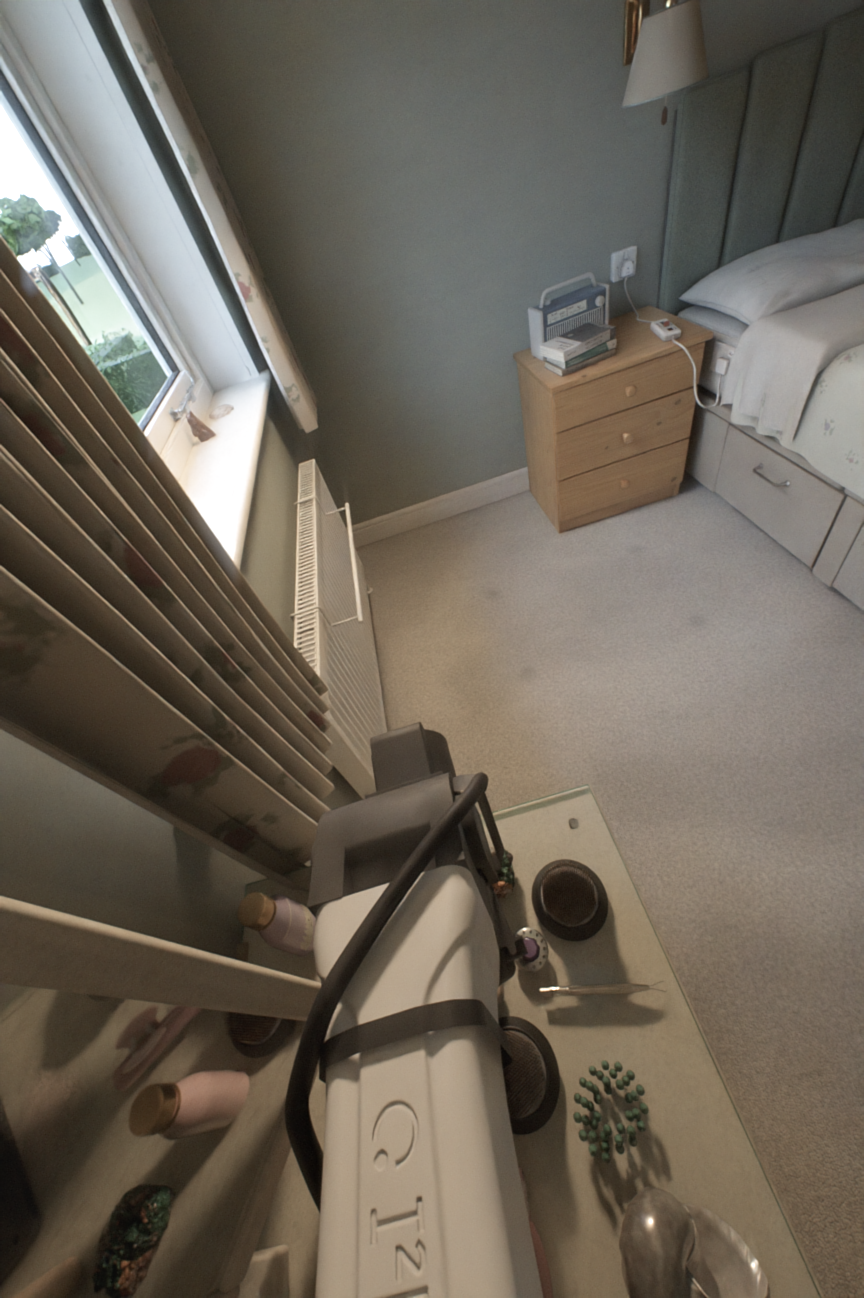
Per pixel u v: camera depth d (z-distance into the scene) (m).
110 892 0.427
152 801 0.410
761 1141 0.837
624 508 2.035
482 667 1.690
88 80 1.101
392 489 2.216
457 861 0.181
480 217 1.578
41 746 0.304
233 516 0.949
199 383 1.487
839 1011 0.916
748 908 1.055
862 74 1.446
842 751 1.214
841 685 1.324
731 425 1.678
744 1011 0.950
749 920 1.041
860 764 1.184
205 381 1.543
